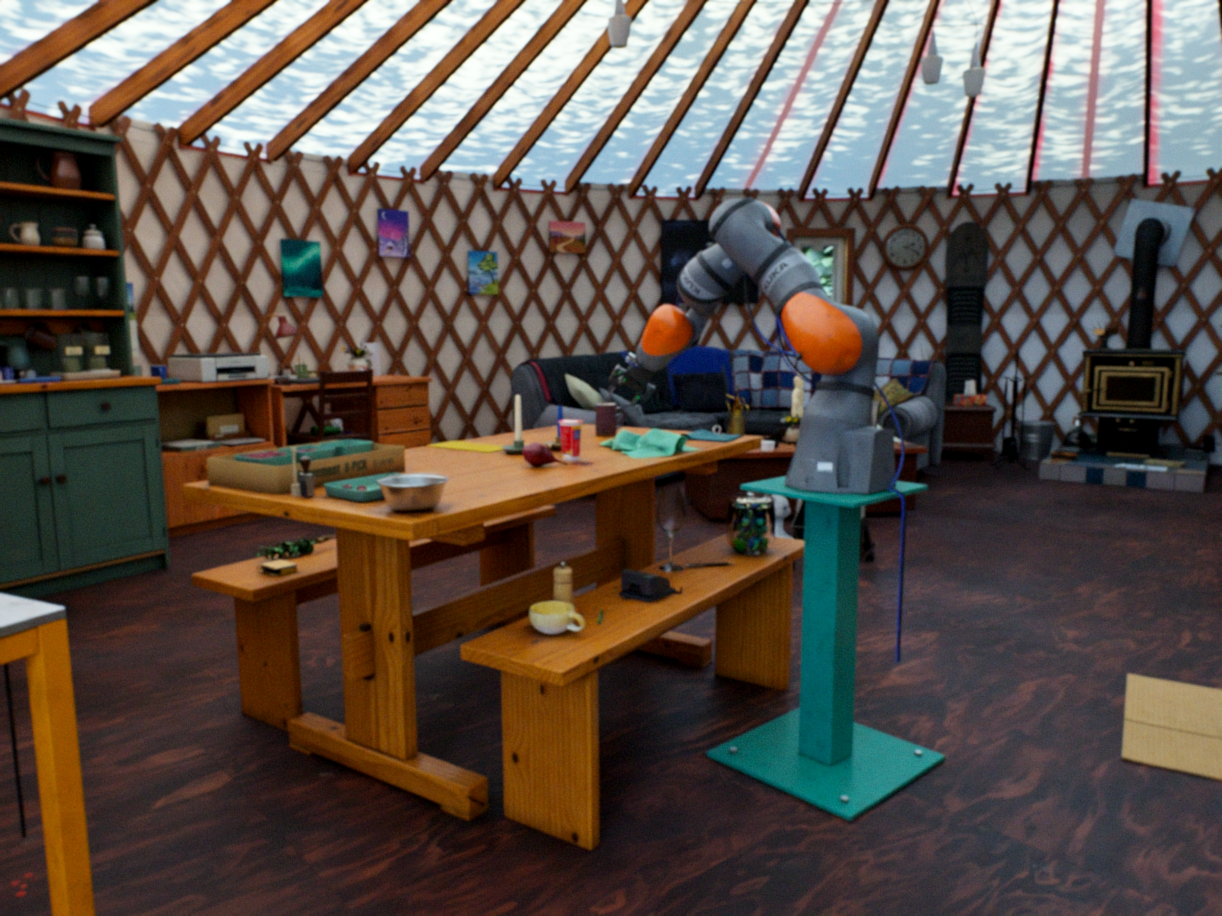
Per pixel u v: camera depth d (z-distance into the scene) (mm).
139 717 2666
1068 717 2632
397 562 2150
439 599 3789
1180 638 3278
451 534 2016
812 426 2214
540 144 6824
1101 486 6273
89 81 4627
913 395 6423
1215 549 4541
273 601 2526
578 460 2581
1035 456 7445
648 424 6455
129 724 2620
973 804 2162
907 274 7984
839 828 2063
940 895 1820
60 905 1299
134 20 4256
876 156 7462
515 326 7381
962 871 1899
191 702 2770
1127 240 7326
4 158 3941
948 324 7838
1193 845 1989
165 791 2243
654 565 2598
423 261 6893
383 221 6570
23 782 2291
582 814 1979
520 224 7337
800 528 4094
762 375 7346
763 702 2747
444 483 1900
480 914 1770
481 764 2371
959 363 7801
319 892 1841
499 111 6269
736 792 2223
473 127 6213
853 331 2140
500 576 3449
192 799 2204
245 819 2114
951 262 7839
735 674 2922
